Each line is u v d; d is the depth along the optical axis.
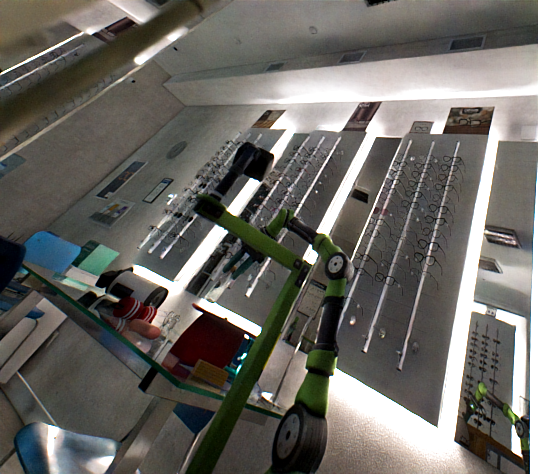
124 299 1.220
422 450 1.492
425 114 3.205
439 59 2.952
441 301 1.806
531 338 1.614
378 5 3.064
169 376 0.807
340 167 2.964
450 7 2.876
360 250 2.239
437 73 3.080
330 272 0.942
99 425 2.174
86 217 4.241
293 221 1.124
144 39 0.251
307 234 1.072
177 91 5.629
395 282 1.982
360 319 1.901
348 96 3.860
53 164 4.526
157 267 2.902
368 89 3.628
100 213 4.078
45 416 2.361
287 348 2.029
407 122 3.217
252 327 2.220
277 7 3.678
